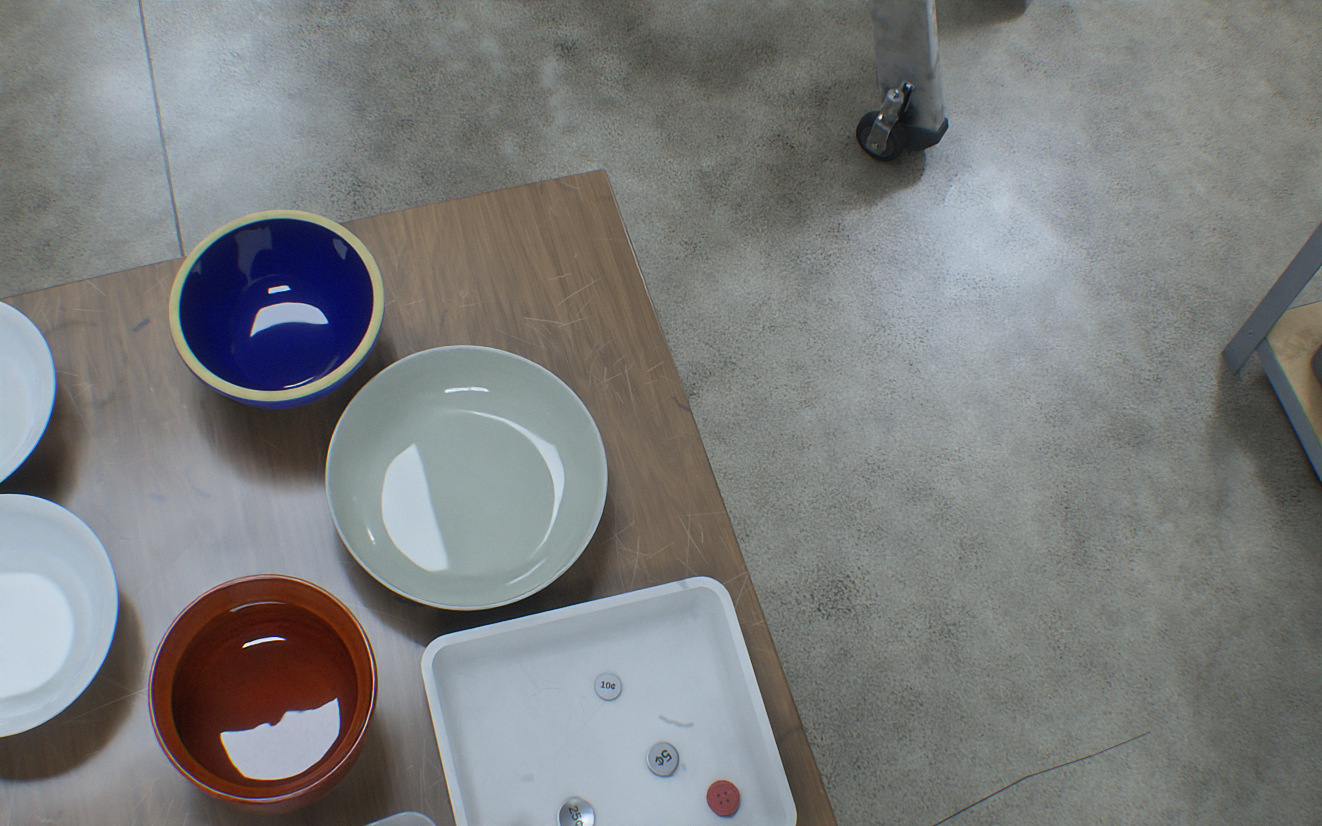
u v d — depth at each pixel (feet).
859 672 6.035
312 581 3.294
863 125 7.111
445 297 3.668
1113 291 7.071
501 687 3.228
